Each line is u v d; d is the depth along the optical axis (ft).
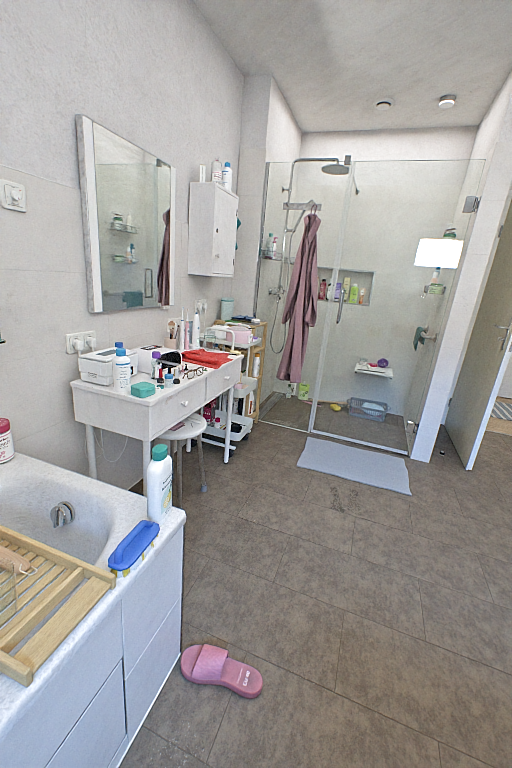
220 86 6.650
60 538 3.393
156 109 5.146
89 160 4.085
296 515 6.007
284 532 5.581
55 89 3.674
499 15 5.168
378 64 6.585
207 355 6.100
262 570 4.825
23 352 3.870
